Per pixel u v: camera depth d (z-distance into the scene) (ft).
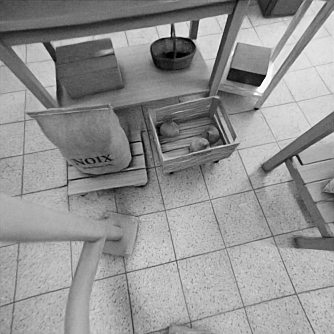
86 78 3.484
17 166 4.164
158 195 3.917
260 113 4.629
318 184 3.101
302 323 3.154
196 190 3.951
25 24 2.105
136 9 2.183
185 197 3.900
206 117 4.181
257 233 3.641
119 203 3.862
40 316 3.201
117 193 3.567
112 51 3.570
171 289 3.318
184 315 3.185
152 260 3.484
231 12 2.592
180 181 4.022
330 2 2.626
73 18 2.136
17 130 4.491
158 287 3.330
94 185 3.609
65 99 3.829
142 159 3.795
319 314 3.198
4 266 3.469
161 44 4.085
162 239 3.613
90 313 3.204
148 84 3.956
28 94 4.872
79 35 2.430
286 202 3.851
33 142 4.375
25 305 3.258
